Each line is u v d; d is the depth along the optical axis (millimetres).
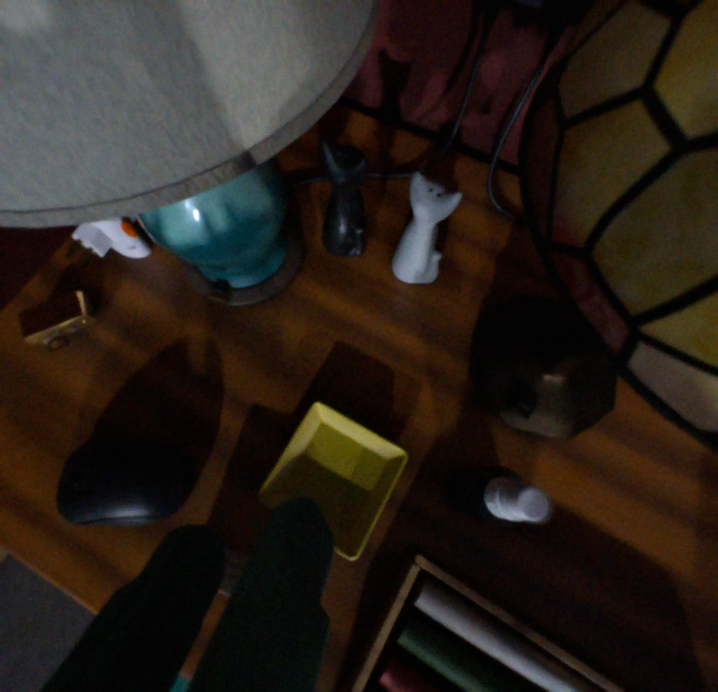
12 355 330
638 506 294
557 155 109
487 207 384
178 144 115
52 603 915
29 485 296
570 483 299
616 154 91
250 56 111
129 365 328
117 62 95
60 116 100
